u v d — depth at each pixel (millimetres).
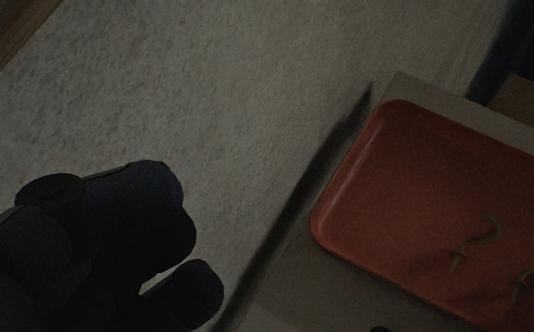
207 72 328
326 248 508
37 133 239
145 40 271
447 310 483
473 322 478
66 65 236
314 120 506
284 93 428
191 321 150
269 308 511
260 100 400
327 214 535
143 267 144
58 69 234
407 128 565
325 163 585
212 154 374
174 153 335
